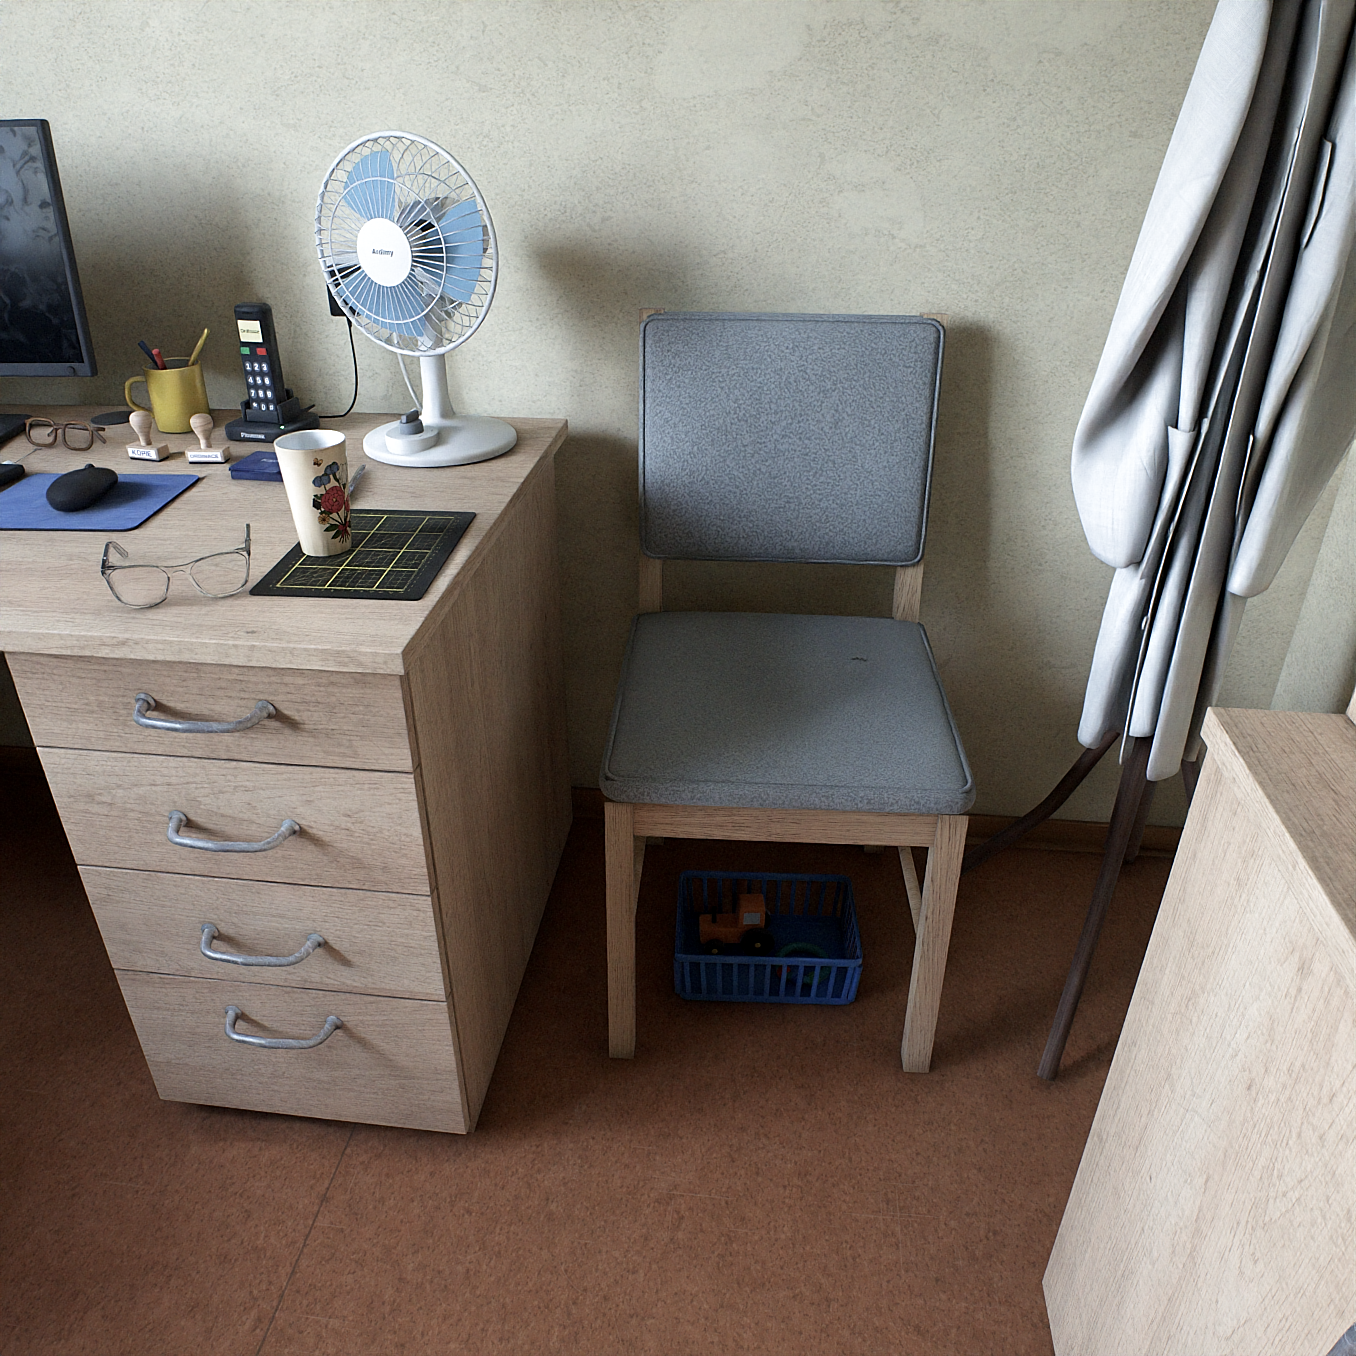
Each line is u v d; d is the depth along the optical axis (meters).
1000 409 1.554
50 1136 1.363
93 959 1.645
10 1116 1.389
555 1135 1.376
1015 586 1.685
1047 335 1.496
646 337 1.474
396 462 1.396
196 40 1.431
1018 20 1.315
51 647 0.992
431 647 1.091
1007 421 1.561
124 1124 1.382
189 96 1.467
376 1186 1.309
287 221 1.537
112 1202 1.283
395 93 1.438
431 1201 1.292
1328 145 0.951
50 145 1.317
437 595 1.052
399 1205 1.287
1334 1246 0.564
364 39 1.409
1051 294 1.469
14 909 1.743
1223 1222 0.701
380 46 1.411
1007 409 1.553
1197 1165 0.750
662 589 1.642
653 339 1.470
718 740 1.308
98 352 1.667
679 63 1.382
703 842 1.909
